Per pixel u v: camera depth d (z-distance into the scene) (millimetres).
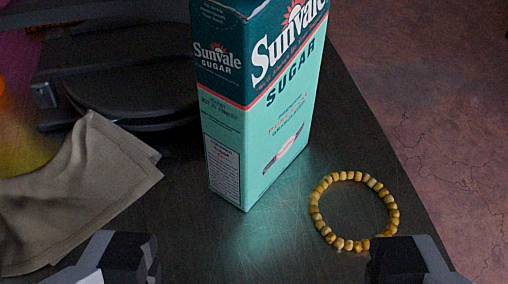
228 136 262
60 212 308
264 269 291
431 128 1547
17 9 329
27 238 283
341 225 316
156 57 365
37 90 348
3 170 337
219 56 216
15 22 330
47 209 305
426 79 1732
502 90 1717
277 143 291
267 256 298
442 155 1464
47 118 363
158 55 365
